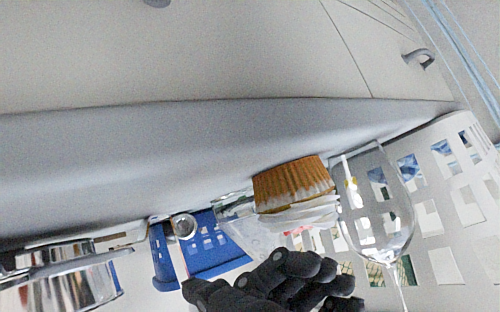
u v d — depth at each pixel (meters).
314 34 0.208
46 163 0.067
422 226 0.580
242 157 0.112
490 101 0.694
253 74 0.147
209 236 0.425
